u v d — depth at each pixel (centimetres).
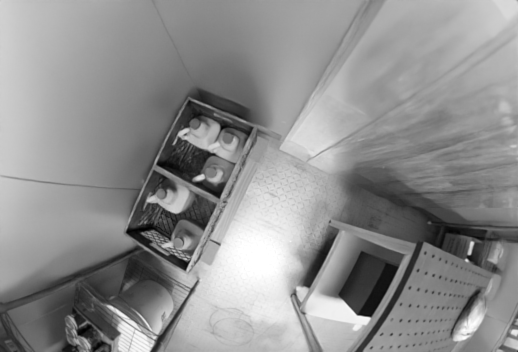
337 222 98.9
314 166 115.8
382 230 108.8
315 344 53.1
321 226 109.6
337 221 99.5
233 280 103.4
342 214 110.9
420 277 35.1
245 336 95.7
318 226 109.6
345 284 81.0
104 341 39.5
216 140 90.6
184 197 83.5
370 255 76.1
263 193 112.8
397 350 30.1
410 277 35.3
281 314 99.2
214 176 73.3
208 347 92.9
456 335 24.1
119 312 49.2
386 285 61.4
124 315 49.0
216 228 97.1
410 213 110.6
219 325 97.1
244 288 102.6
